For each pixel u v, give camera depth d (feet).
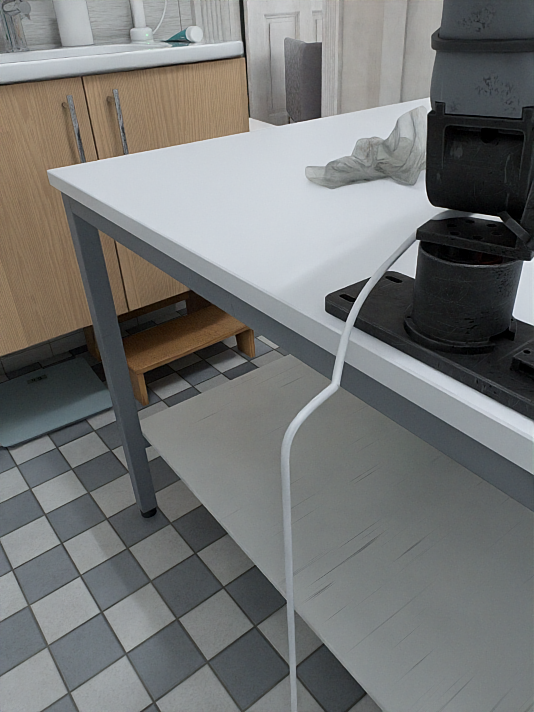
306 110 10.308
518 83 0.862
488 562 2.632
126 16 4.957
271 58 11.817
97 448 4.582
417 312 1.157
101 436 4.709
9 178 3.527
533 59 0.837
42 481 4.288
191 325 5.421
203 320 5.496
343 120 3.459
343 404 3.704
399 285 1.385
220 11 5.426
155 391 5.225
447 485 3.055
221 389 3.911
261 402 3.763
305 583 2.582
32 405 4.988
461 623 2.384
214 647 3.120
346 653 2.298
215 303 1.810
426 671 2.222
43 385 5.248
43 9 4.552
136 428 3.530
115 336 3.165
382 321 1.236
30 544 3.784
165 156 2.847
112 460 4.452
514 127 0.906
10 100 3.358
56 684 2.988
